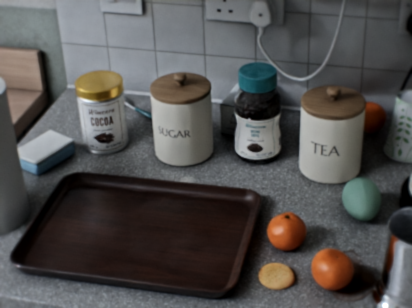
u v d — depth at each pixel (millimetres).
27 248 1202
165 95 1328
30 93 1662
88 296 1119
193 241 1205
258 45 1492
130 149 1442
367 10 1400
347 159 1303
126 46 1568
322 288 1115
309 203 1284
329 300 1094
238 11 1456
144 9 1514
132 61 1583
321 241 1202
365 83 1476
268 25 1465
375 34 1420
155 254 1183
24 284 1145
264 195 1307
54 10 1577
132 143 1460
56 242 1215
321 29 1442
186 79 1374
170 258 1174
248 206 1275
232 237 1210
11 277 1159
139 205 1288
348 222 1239
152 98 1349
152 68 1580
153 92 1340
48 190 1342
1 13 1613
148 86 1605
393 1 1379
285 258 1172
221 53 1522
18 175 1230
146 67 1582
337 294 1104
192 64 1551
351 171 1322
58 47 1622
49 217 1268
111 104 1384
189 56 1543
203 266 1156
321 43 1456
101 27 1560
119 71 1604
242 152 1381
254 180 1345
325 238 1208
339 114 1255
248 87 1313
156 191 1317
